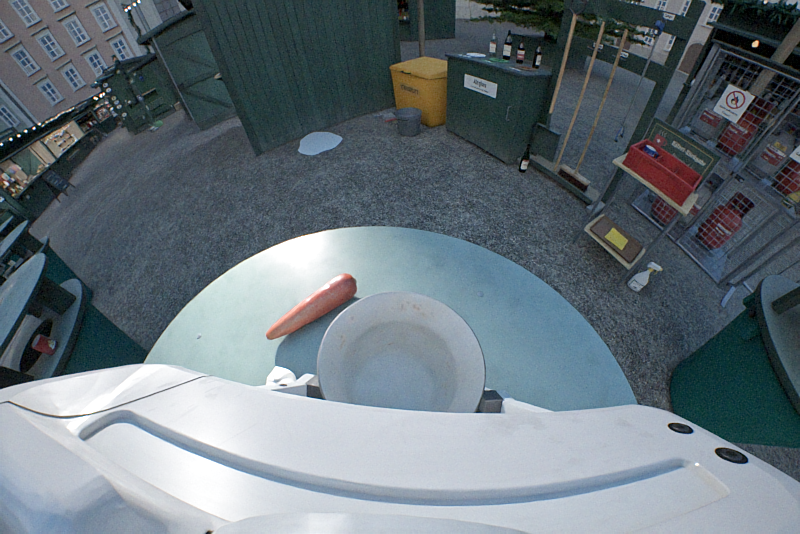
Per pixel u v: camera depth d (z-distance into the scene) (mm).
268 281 432
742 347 596
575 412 71
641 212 1829
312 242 474
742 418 549
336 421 63
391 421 67
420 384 160
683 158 919
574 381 302
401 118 2517
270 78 2229
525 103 1764
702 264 1489
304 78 2426
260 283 431
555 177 2037
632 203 1876
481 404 111
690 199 919
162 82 5614
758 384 490
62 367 617
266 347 364
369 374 160
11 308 489
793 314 466
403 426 64
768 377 453
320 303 360
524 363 325
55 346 631
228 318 396
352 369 151
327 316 387
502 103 1880
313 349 359
